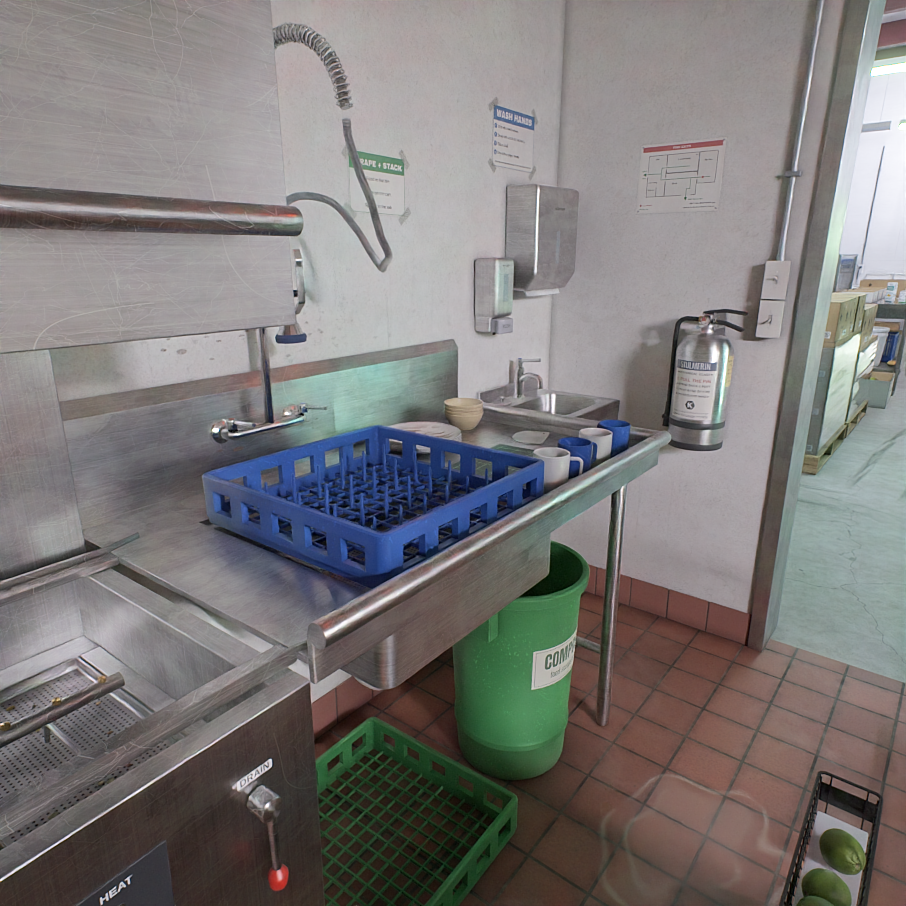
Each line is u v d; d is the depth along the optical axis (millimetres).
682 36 2126
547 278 2334
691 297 2288
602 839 1657
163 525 1324
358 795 1785
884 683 2258
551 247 2296
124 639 1118
